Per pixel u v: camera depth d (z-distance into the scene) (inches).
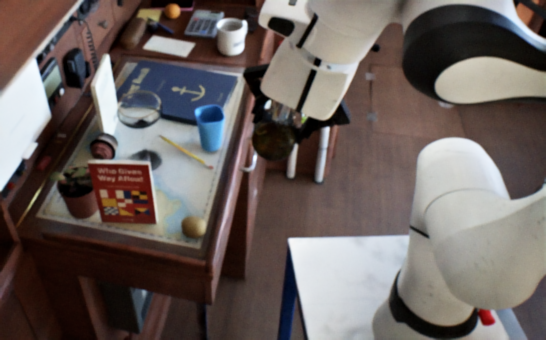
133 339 63.23
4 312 40.62
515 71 17.20
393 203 81.71
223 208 41.87
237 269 72.30
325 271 40.26
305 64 24.39
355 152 91.11
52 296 47.76
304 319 37.39
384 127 95.54
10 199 45.54
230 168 46.79
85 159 49.18
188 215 42.93
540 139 90.06
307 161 86.40
